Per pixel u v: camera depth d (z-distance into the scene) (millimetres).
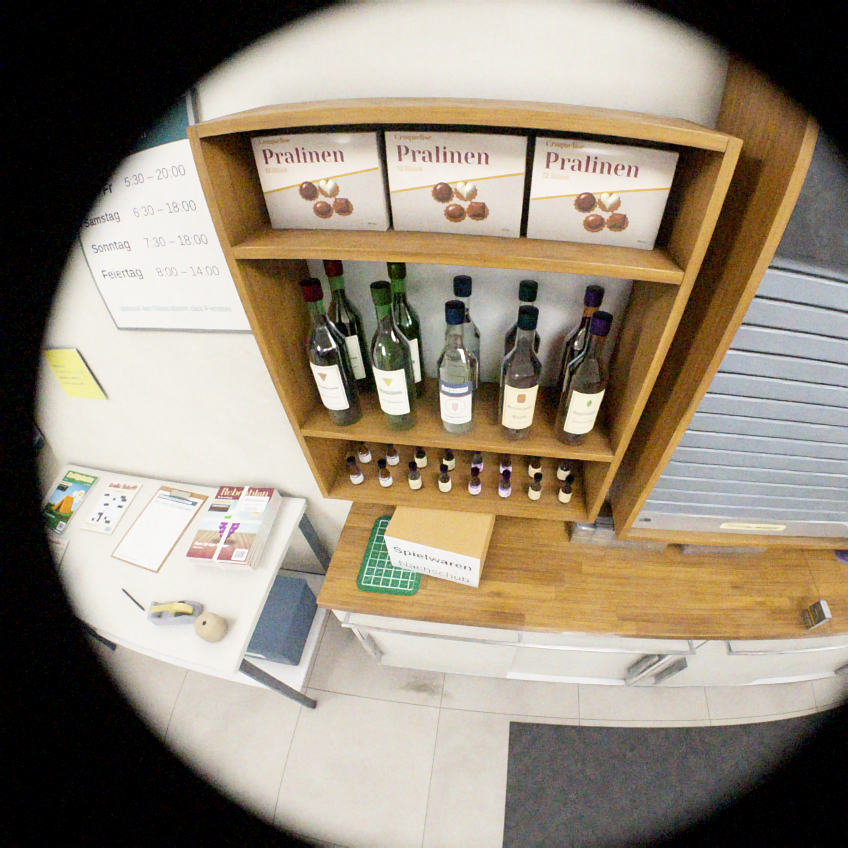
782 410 640
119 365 1013
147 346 957
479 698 1624
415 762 1438
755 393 620
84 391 1085
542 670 1545
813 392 606
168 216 694
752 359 576
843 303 492
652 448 757
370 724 1528
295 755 1415
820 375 581
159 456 1315
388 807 1313
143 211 683
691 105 533
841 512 837
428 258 528
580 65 515
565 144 477
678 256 533
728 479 780
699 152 466
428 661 1500
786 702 1576
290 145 494
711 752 1453
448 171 511
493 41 501
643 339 662
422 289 781
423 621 1028
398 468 1032
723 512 861
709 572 1108
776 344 553
